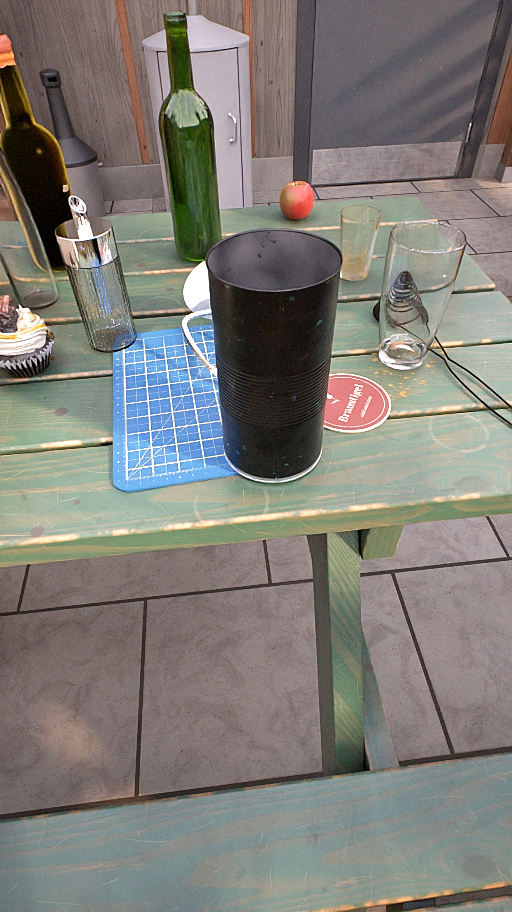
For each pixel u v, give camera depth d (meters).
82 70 2.574
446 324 0.669
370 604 1.198
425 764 0.590
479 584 1.228
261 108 2.776
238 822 0.555
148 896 0.514
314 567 0.655
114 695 1.069
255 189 3.067
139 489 0.482
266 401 0.410
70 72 2.570
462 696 1.051
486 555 1.283
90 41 2.496
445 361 0.605
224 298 0.359
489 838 0.540
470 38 2.648
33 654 1.133
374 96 2.788
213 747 0.996
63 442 0.533
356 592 0.575
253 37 2.554
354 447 0.517
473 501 0.475
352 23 2.551
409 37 2.617
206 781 0.957
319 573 0.620
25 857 0.538
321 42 2.593
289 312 0.351
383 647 1.126
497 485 0.478
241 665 1.106
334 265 0.390
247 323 0.362
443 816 0.555
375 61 2.675
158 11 2.444
